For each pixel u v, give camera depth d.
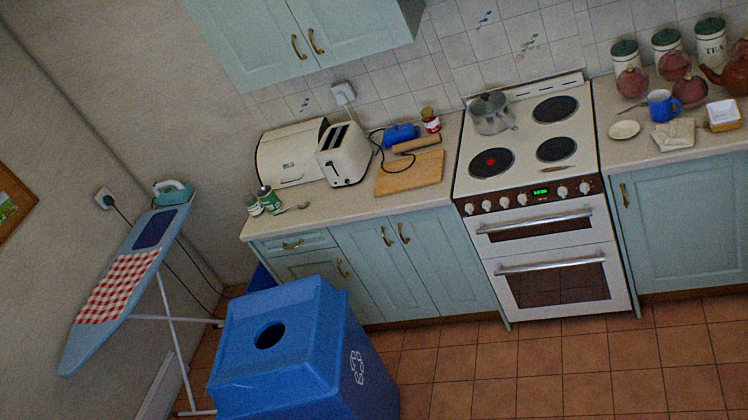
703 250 2.433
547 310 2.803
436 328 3.181
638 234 2.434
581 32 2.507
